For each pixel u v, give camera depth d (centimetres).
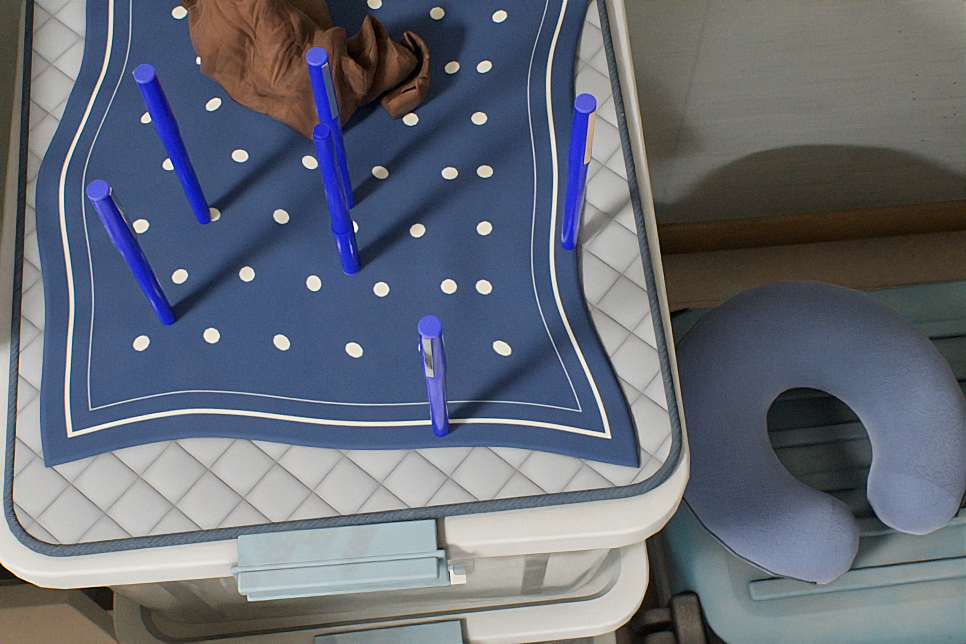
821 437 124.2
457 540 67.2
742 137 137.8
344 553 66.4
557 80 77.7
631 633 139.8
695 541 121.4
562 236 71.9
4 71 91.1
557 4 80.2
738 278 157.1
